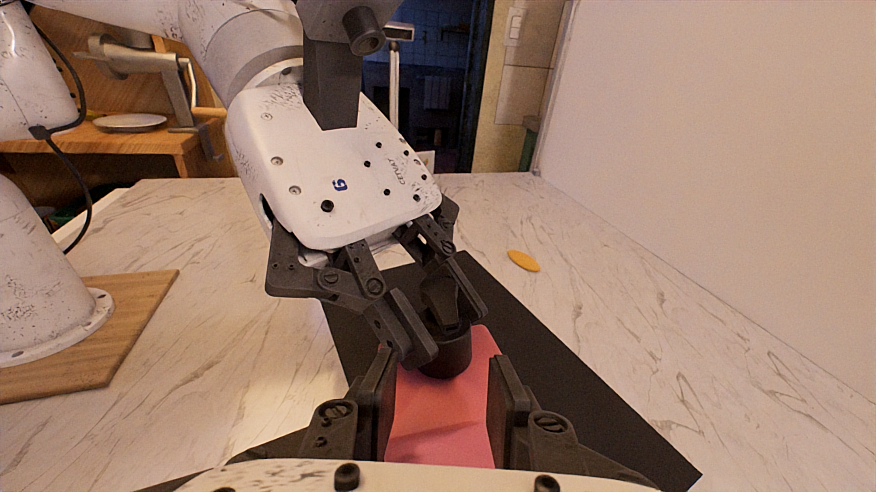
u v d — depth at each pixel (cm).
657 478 31.8
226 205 72.5
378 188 17.9
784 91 47.5
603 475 7.9
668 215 65.8
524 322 48.5
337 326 44.9
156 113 103.7
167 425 32.5
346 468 5.5
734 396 40.9
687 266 62.9
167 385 36.0
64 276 37.8
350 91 17.5
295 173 15.7
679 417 37.8
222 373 37.8
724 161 55.5
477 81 123.9
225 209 71.0
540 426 9.1
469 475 5.9
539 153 105.7
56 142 75.3
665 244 66.9
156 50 80.0
